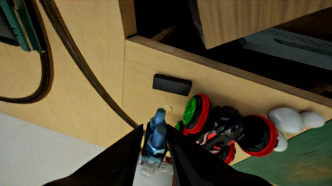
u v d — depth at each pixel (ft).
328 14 2.844
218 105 1.126
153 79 0.996
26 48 0.972
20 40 0.933
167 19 3.623
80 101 1.579
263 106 1.027
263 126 0.889
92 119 1.815
